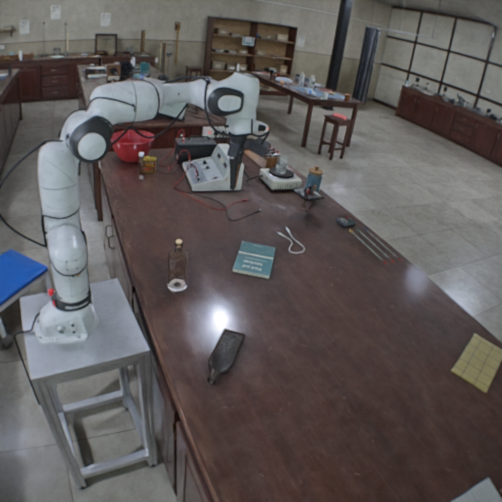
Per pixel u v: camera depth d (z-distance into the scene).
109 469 1.496
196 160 2.417
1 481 1.421
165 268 1.538
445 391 1.123
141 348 1.220
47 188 0.954
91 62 7.151
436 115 8.489
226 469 0.865
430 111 8.632
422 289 1.604
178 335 1.241
